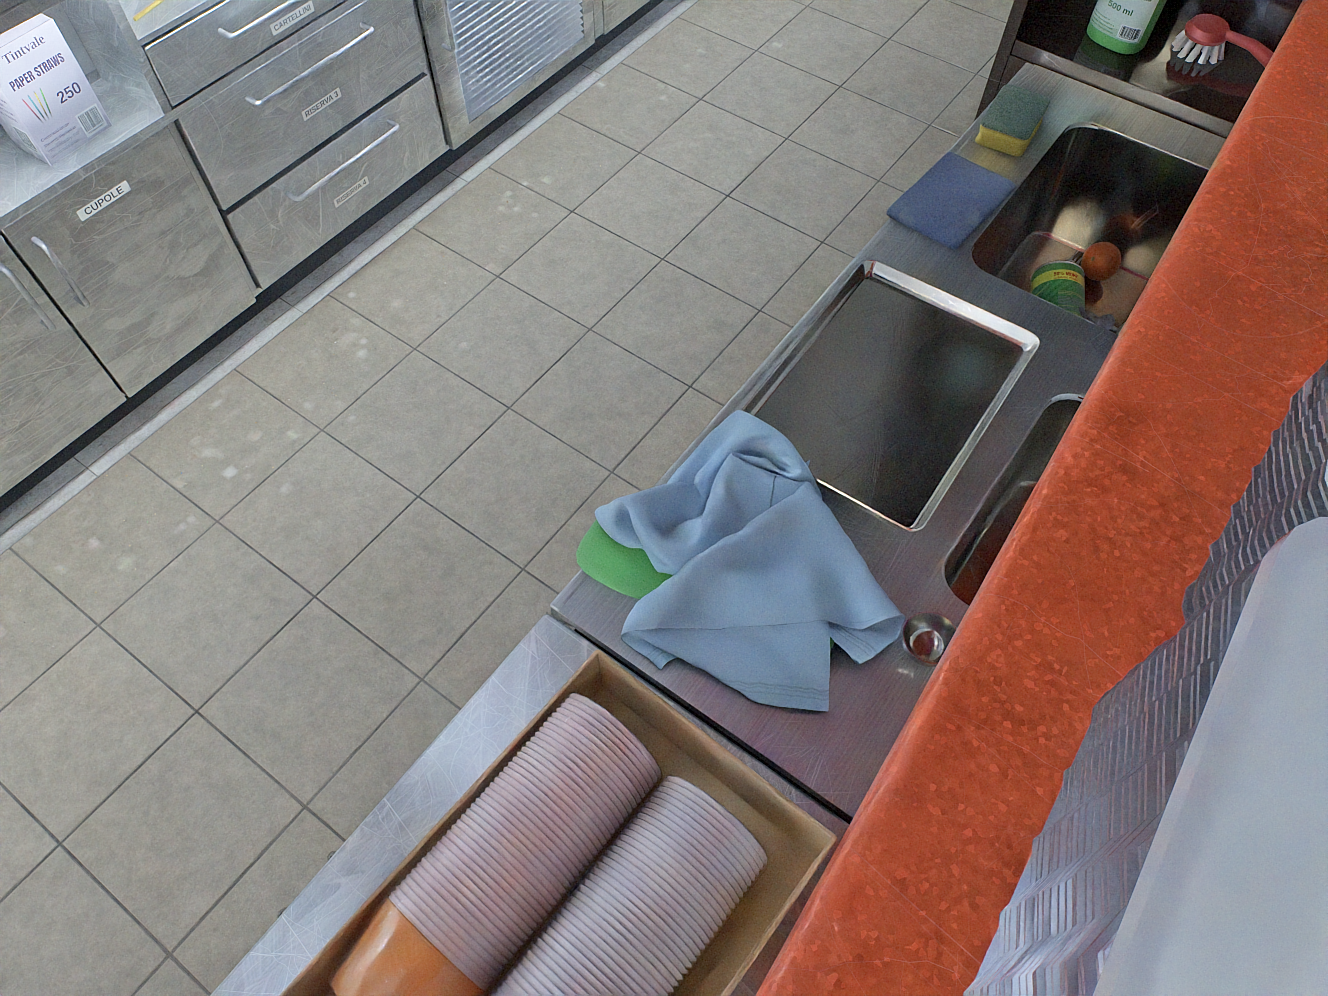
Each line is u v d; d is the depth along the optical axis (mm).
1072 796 311
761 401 987
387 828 764
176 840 1670
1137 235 1310
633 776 706
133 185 1820
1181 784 211
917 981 291
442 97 2377
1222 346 428
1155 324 435
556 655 844
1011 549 374
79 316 1868
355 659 1851
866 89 2815
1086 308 1313
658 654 836
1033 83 1287
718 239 2476
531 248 2454
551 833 671
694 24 2988
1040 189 1299
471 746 800
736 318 2330
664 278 2401
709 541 867
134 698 1807
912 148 2675
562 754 696
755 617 832
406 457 2105
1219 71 1271
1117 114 1253
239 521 2015
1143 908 193
